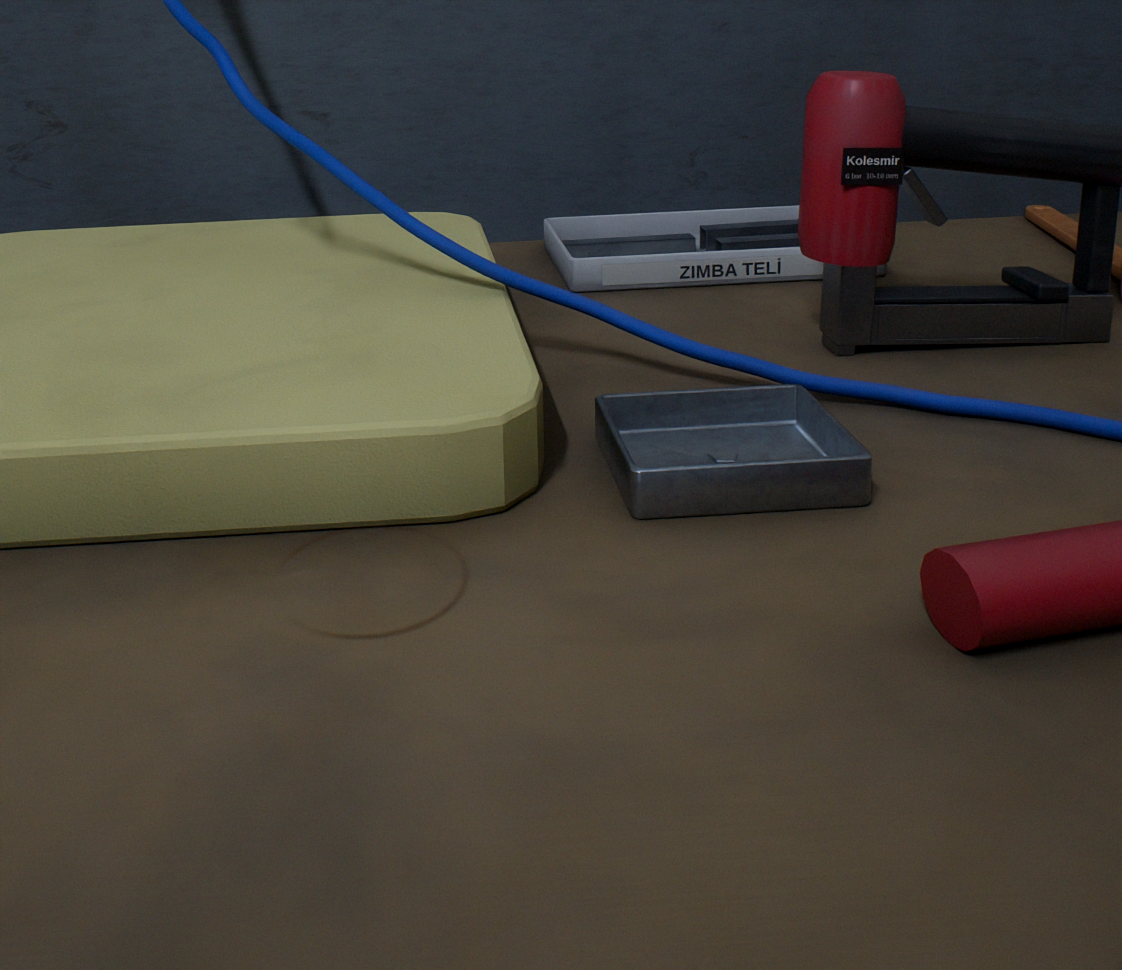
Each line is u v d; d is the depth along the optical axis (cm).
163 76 80.4
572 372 52.8
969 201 84.8
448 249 53.1
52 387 42.9
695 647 31.4
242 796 26.4
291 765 27.4
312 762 27.4
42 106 80.3
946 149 51.4
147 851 24.9
